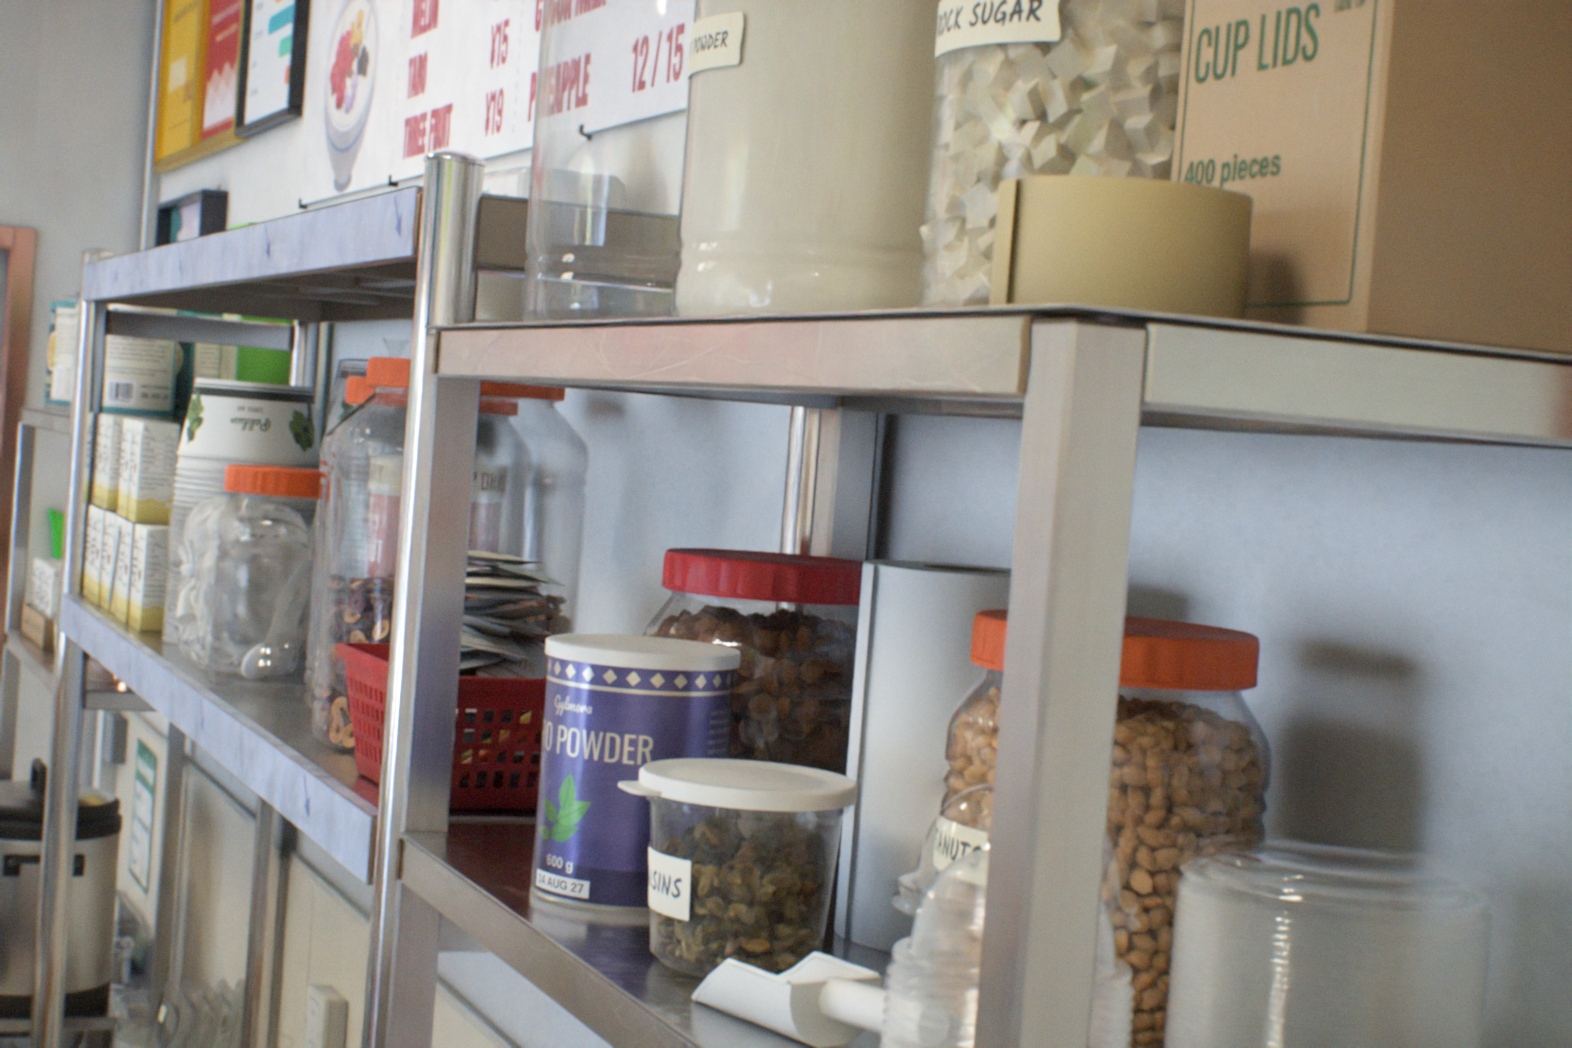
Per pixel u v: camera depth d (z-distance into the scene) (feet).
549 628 6.299
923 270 3.578
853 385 3.186
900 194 3.969
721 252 4.084
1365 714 3.881
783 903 3.974
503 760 5.760
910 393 3.044
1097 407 2.694
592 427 7.396
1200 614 4.326
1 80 14.988
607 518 7.225
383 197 5.542
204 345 11.350
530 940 4.277
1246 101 3.146
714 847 4.092
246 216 12.561
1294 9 3.052
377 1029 5.179
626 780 4.392
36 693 15.293
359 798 5.546
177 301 10.319
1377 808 3.840
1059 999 2.722
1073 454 2.686
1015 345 2.793
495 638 5.741
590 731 4.406
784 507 5.594
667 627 4.972
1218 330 2.750
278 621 7.447
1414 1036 3.463
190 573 8.018
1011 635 2.760
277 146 11.942
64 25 15.109
